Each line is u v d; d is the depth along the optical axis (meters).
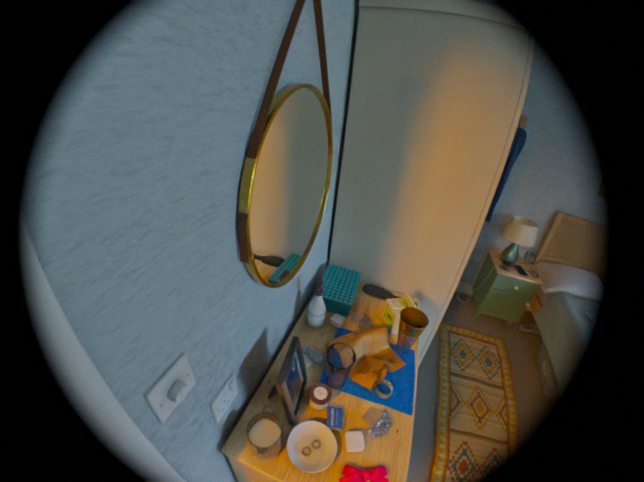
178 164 0.303
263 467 0.526
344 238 1.143
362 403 0.682
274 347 0.809
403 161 0.919
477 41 0.680
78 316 0.220
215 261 0.420
